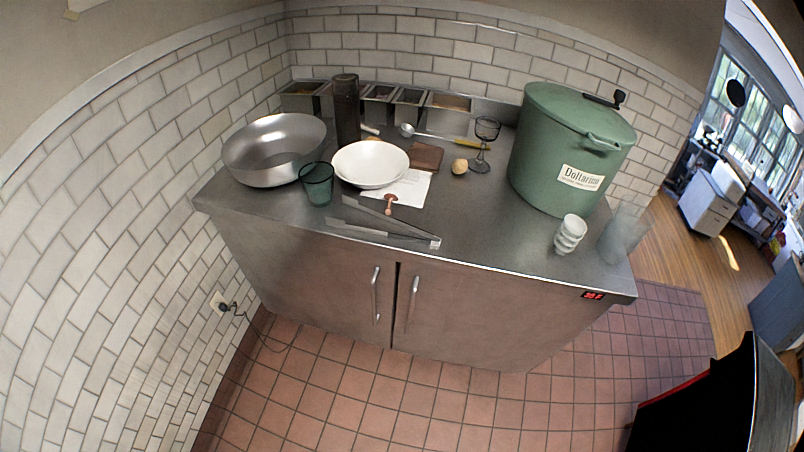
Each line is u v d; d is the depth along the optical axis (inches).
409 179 31.64
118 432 18.09
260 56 36.78
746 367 11.30
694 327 47.66
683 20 17.65
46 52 7.63
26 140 8.57
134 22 15.47
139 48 17.55
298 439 40.49
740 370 12.48
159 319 27.77
